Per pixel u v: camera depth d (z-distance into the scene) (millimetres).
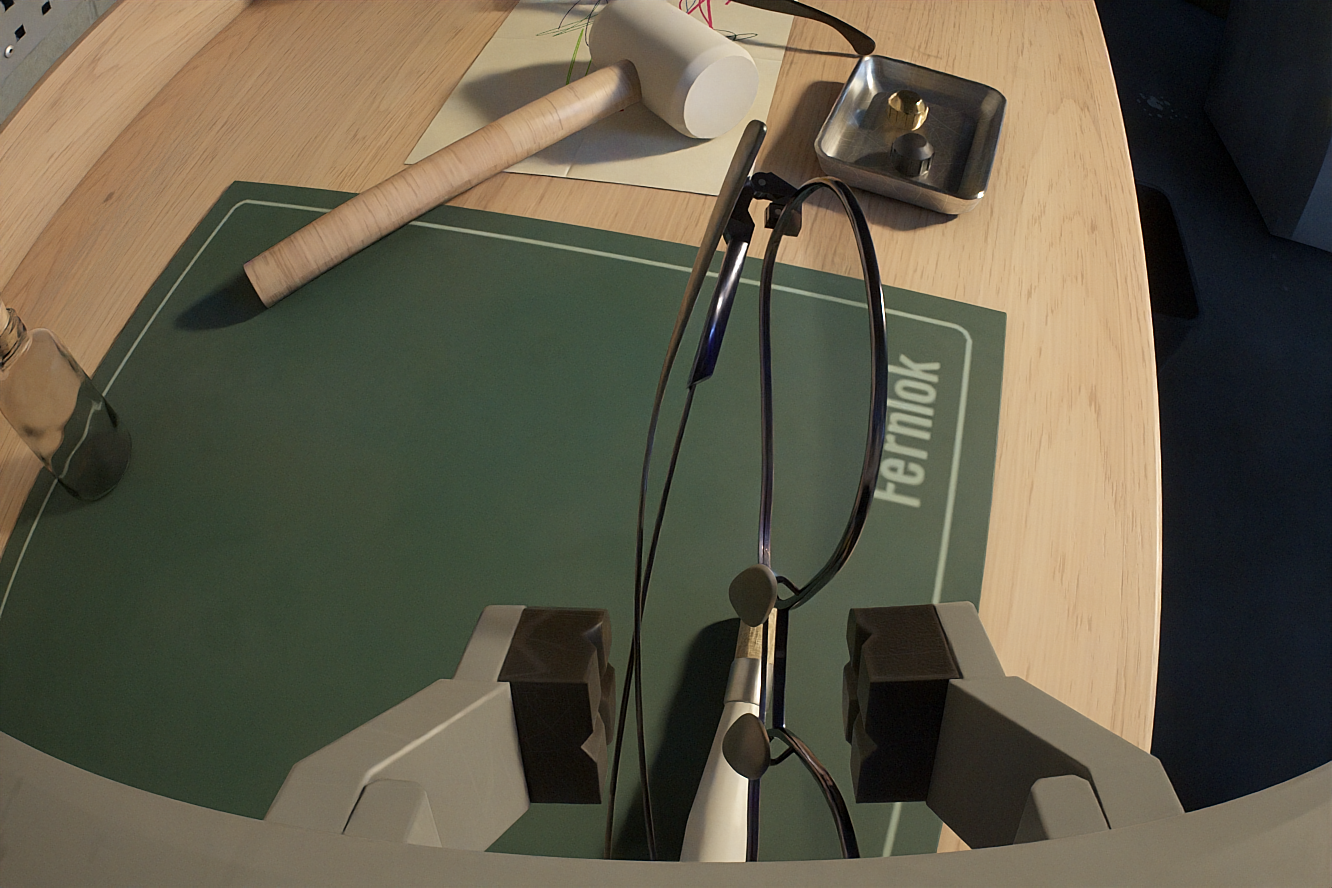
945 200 359
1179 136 1864
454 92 432
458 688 85
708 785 227
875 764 89
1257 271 1604
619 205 378
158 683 256
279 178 401
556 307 341
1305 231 1547
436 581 278
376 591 276
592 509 292
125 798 54
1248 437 1368
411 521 290
